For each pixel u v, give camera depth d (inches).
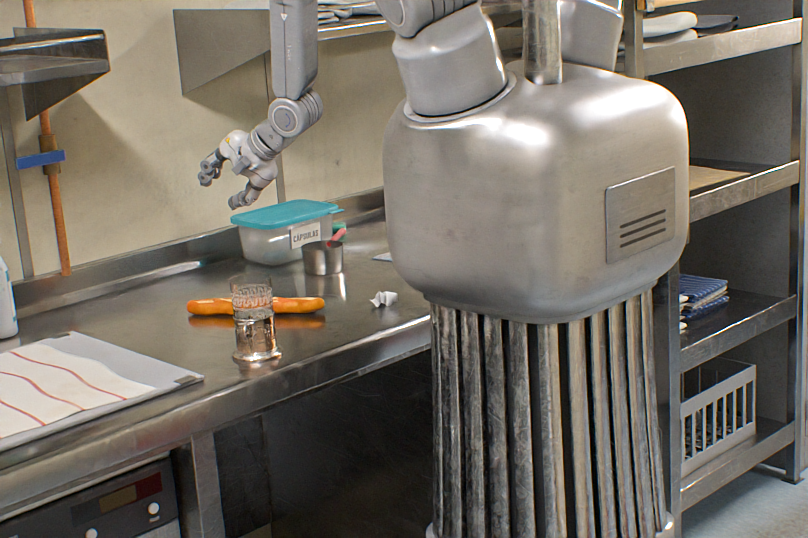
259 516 109.40
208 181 85.75
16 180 89.44
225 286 94.18
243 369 76.00
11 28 87.61
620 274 66.31
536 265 63.73
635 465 72.60
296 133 80.19
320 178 109.50
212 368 76.58
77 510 70.12
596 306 67.46
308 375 77.06
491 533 73.32
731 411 131.66
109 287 94.83
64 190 92.30
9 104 88.32
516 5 106.15
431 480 93.93
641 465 72.78
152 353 80.08
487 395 70.05
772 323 129.15
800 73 125.87
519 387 68.37
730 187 119.59
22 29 86.56
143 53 95.28
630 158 65.23
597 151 63.28
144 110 96.08
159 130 97.29
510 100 64.60
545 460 68.62
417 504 95.76
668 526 75.62
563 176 62.41
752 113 133.37
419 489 95.17
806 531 127.06
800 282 131.83
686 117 139.27
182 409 70.81
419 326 83.37
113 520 71.93
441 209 66.74
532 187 62.66
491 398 69.89
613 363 69.70
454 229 66.44
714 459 129.99
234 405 73.33
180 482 74.73
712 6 133.77
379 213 113.39
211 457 73.95
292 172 107.20
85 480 68.10
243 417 75.21
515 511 71.65
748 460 129.80
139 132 96.05
